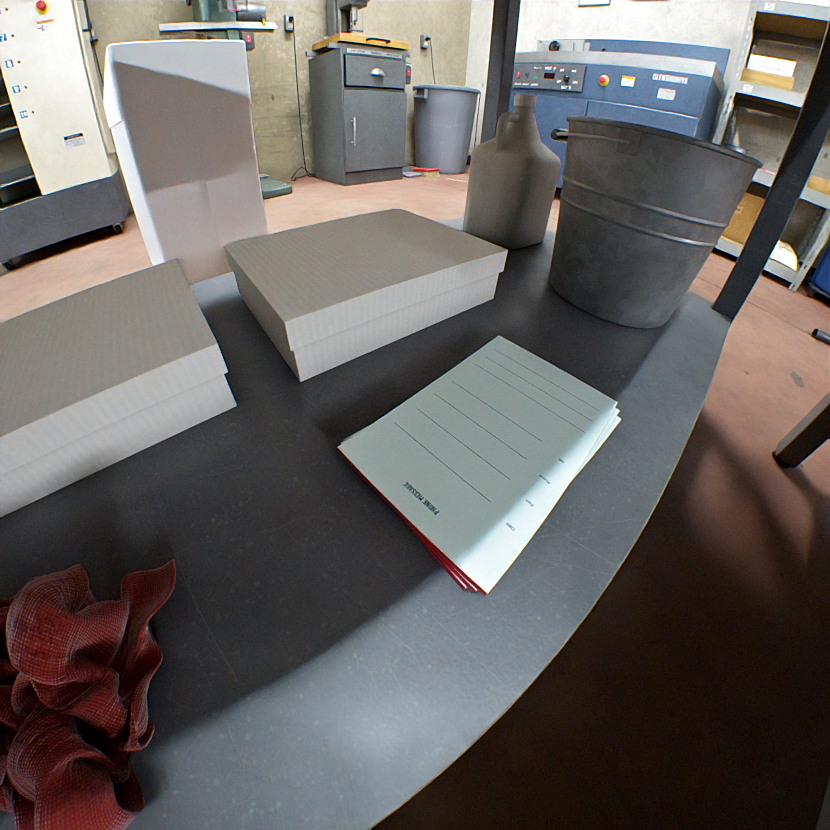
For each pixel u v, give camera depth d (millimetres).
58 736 66
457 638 152
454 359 347
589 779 167
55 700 78
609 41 1527
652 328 407
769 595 262
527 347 366
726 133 1329
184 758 94
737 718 172
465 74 2620
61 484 202
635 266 352
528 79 1701
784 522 334
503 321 408
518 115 510
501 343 342
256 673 133
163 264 369
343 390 309
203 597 162
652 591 303
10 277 1067
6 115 966
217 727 109
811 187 926
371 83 1694
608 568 177
